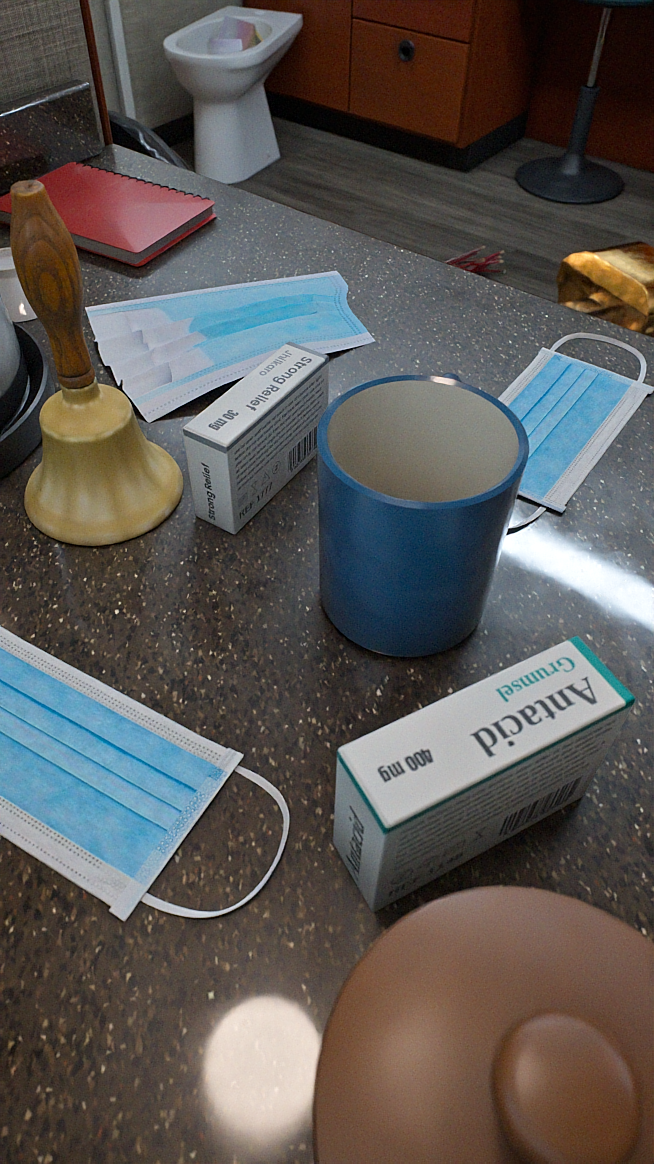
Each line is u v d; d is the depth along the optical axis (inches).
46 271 12.79
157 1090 9.84
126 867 11.60
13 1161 9.36
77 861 11.67
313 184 111.63
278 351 16.44
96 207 24.80
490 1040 6.89
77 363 14.34
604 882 11.59
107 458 15.31
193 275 23.04
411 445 14.31
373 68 110.64
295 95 120.73
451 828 10.35
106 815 12.13
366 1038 6.96
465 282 22.93
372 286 22.73
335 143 121.35
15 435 17.01
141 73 110.12
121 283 22.70
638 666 14.12
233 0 116.64
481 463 13.79
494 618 14.80
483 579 13.15
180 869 11.66
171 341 20.09
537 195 109.48
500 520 12.16
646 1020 7.05
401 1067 6.79
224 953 10.90
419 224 103.89
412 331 21.20
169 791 12.38
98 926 11.12
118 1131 9.56
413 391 13.49
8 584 15.23
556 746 10.16
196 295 22.25
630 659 14.22
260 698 13.60
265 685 13.78
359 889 11.49
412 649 13.84
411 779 9.61
